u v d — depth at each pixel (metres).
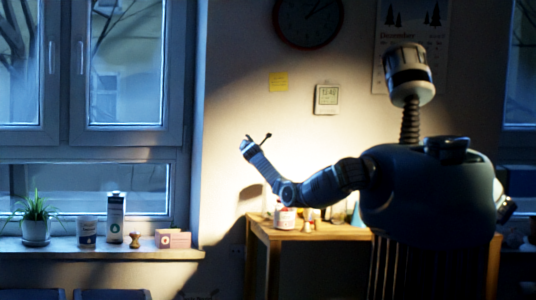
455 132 4.331
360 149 4.335
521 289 4.346
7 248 4.398
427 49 4.263
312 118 4.309
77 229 4.417
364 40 4.259
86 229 4.391
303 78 4.280
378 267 3.440
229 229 4.381
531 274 4.442
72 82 4.472
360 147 4.334
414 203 3.235
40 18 4.446
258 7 4.227
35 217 4.408
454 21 4.253
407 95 3.404
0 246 4.428
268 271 4.006
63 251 4.357
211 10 4.225
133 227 4.609
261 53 4.259
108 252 4.357
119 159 4.562
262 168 3.805
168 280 4.414
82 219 4.470
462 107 4.314
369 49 4.265
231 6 4.224
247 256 4.351
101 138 4.516
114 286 4.413
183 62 4.467
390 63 3.455
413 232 3.241
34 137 4.509
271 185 3.733
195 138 4.463
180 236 4.404
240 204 4.364
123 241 4.520
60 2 4.415
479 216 3.235
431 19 4.243
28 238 4.434
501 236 4.001
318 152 4.334
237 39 4.247
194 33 4.465
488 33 4.264
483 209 3.243
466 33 4.262
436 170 3.191
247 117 4.302
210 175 4.341
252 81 4.278
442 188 3.189
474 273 3.317
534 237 4.499
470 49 4.274
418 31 4.250
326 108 4.281
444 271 3.262
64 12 4.443
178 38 4.450
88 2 4.420
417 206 3.226
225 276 4.416
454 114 4.318
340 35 4.253
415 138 3.414
